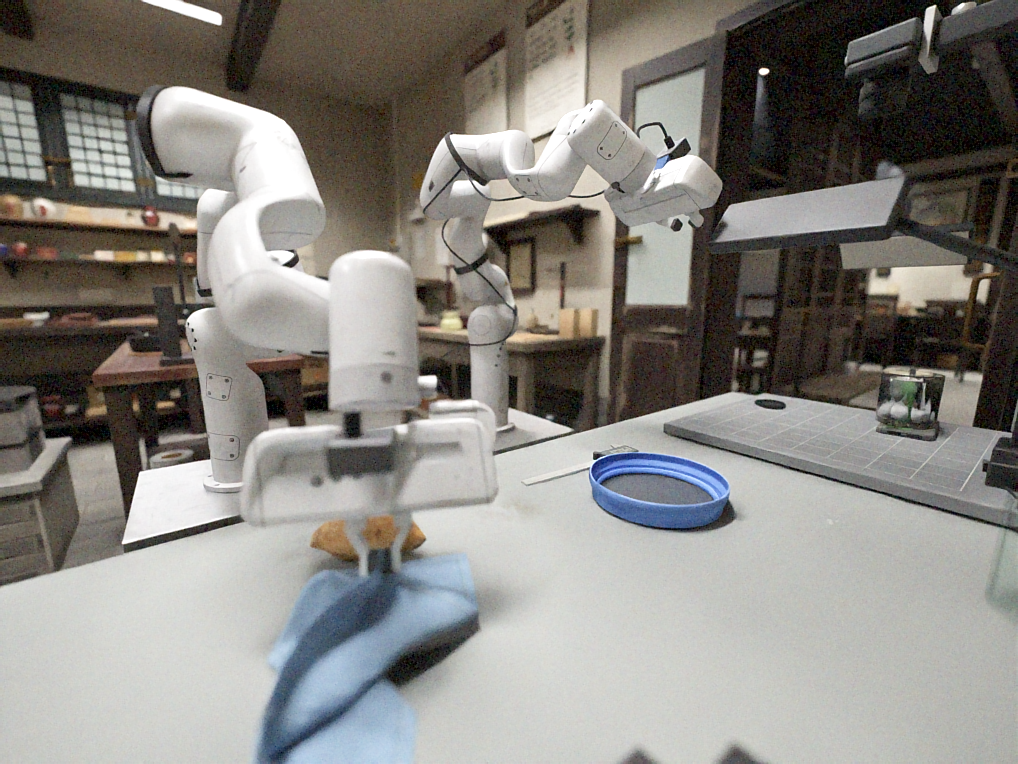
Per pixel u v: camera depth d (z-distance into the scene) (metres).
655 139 1.946
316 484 0.343
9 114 2.961
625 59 2.134
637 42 2.073
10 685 0.307
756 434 0.797
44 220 2.979
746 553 0.467
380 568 0.337
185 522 0.649
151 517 0.664
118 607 0.384
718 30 1.768
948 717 0.285
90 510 2.133
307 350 0.408
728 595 0.401
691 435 0.825
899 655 0.334
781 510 0.562
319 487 0.343
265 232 0.442
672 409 1.070
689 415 1.016
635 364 2.159
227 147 0.469
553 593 0.403
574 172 0.705
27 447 1.631
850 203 0.548
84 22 3.006
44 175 3.100
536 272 2.827
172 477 0.811
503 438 1.039
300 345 0.395
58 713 0.286
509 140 0.797
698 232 1.863
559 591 0.406
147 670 0.319
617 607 0.385
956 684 0.309
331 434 0.346
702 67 1.777
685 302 1.954
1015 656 0.333
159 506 0.699
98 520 2.037
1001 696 0.300
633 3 2.066
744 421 0.881
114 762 0.256
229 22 3.004
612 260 2.335
